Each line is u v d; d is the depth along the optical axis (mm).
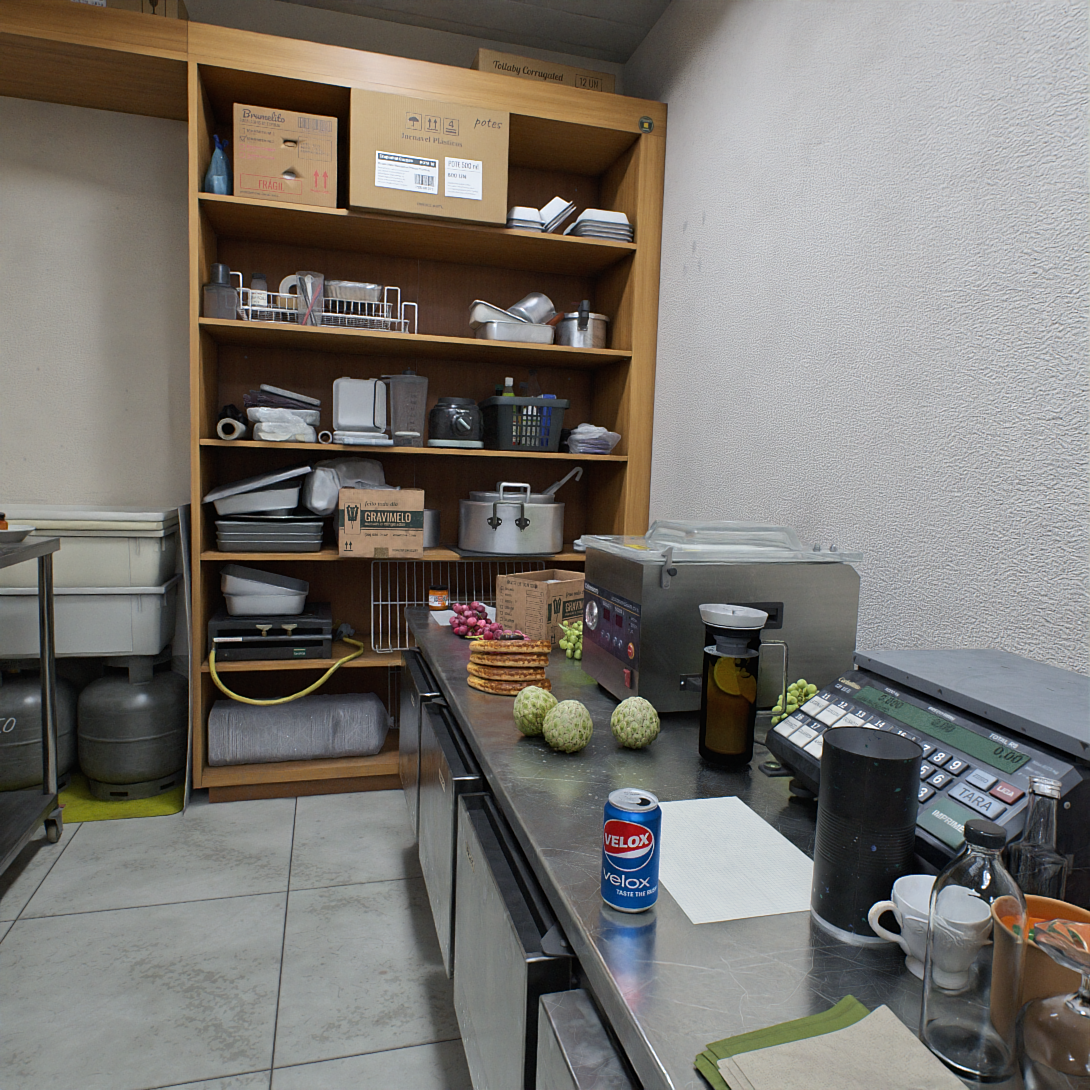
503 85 2689
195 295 2498
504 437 2860
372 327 2996
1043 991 643
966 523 1507
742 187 2334
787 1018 694
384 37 3016
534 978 860
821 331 1955
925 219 1617
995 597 1441
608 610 1653
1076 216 1291
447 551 2920
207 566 2742
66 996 1704
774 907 873
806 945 805
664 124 2854
